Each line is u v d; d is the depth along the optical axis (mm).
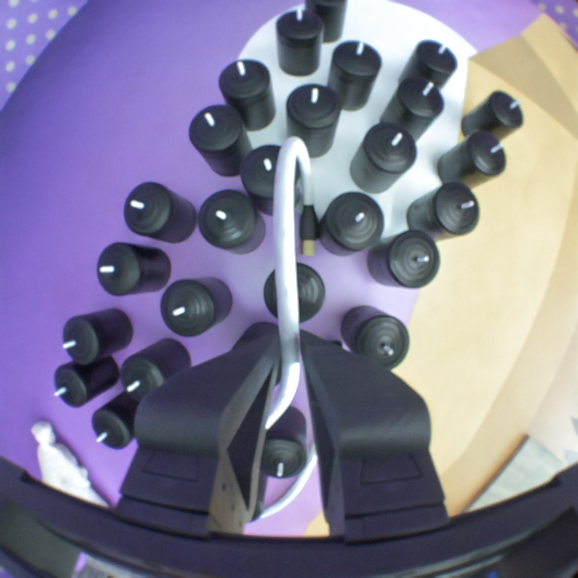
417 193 204
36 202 217
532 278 202
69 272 218
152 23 204
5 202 219
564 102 189
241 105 167
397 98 156
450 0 189
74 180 214
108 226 214
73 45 208
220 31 203
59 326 221
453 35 193
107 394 221
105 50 207
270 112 190
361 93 176
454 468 213
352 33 198
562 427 206
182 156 210
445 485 214
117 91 209
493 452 211
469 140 153
